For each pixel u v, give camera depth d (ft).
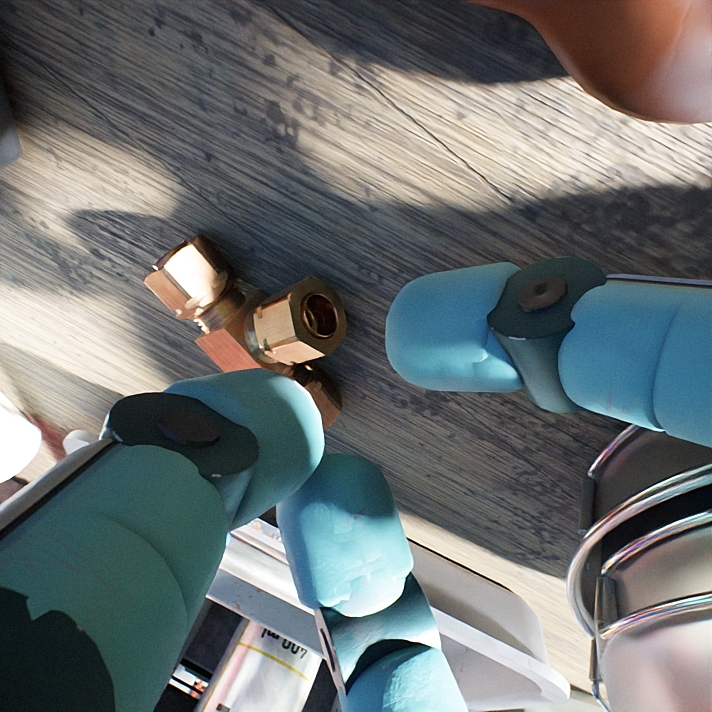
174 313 0.496
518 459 0.446
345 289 0.383
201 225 0.395
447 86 0.256
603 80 0.182
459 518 0.560
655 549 0.292
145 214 0.412
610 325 0.189
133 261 0.462
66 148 0.394
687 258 0.269
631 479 0.325
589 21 0.168
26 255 0.528
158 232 0.421
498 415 0.416
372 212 0.326
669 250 0.270
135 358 0.593
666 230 0.263
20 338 0.684
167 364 0.573
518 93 0.246
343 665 0.238
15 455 0.830
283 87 0.290
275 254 0.386
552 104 0.243
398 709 0.225
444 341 0.249
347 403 0.488
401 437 0.493
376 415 0.483
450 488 0.523
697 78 0.169
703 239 0.259
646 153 0.242
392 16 0.244
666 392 0.173
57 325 0.613
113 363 0.625
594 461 0.380
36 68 0.350
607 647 0.327
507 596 0.614
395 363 0.279
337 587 0.252
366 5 0.245
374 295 0.376
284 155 0.322
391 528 0.271
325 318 0.386
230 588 0.930
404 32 0.247
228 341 0.394
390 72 0.262
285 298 0.350
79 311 0.567
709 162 0.235
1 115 0.372
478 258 0.320
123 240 0.447
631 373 0.182
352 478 0.269
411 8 0.238
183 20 0.285
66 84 0.350
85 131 0.374
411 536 0.640
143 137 0.356
